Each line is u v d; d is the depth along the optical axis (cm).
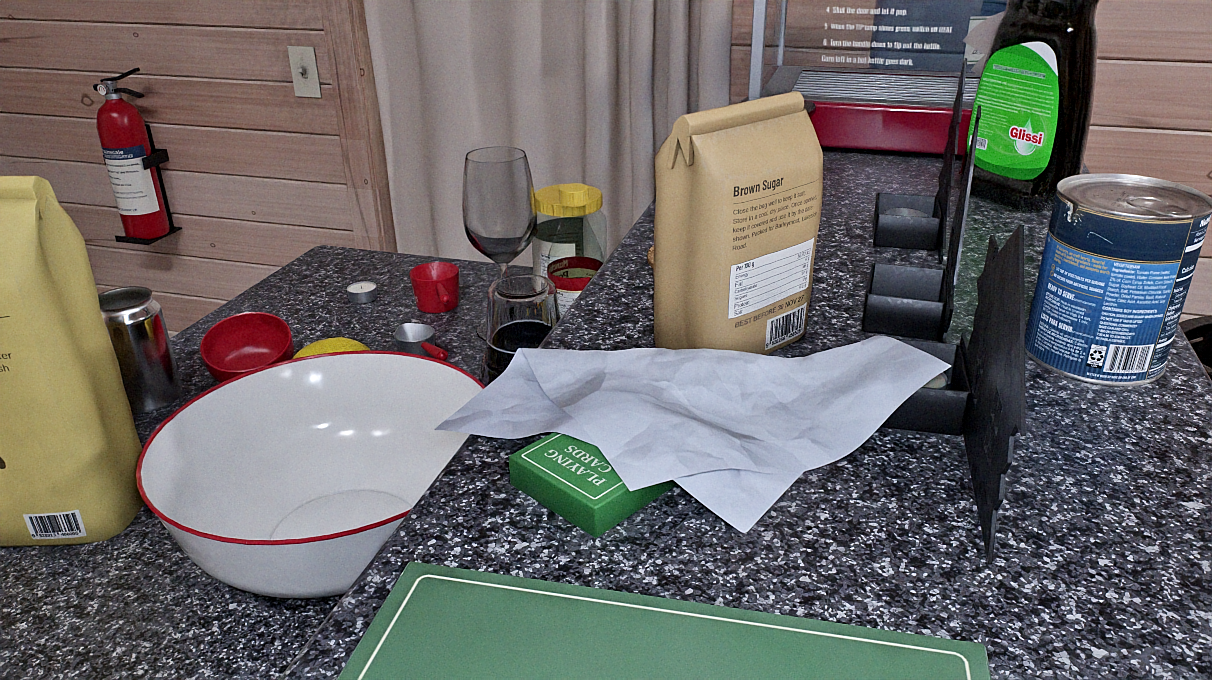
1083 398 57.0
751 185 55.2
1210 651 38.6
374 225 223.9
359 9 204.0
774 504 47.9
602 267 77.0
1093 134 171.4
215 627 67.7
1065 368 59.4
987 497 45.1
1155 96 165.8
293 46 209.8
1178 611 40.7
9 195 66.4
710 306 58.1
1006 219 86.2
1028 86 84.2
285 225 234.0
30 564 74.1
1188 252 54.6
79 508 74.7
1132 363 57.6
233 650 65.6
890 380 52.7
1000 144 88.3
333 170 222.1
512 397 57.8
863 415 52.4
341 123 213.9
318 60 210.1
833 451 51.6
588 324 67.2
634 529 46.2
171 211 242.0
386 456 83.4
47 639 66.8
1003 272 46.6
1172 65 162.9
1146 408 55.9
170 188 238.7
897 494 48.5
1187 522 46.2
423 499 48.6
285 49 211.3
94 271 259.5
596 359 59.0
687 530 46.1
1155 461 50.9
